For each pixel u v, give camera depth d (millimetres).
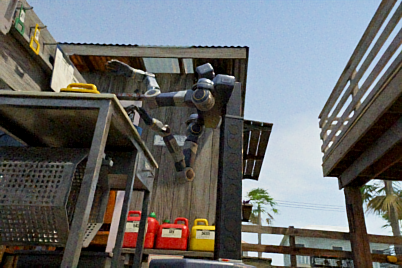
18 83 1765
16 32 1702
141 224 2014
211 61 4096
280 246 5908
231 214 1645
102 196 1662
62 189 1271
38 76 1930
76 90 1448
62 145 1920
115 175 1839
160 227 3095
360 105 4660
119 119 1509
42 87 1969
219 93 1793
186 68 4235
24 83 1812
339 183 6262
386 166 5026
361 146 5132
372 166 5495
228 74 4062
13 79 1728
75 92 1451
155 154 3677
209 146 3682
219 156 1887
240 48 3851
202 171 3561
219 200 1704
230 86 1736
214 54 3837
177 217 3365
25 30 1818
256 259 3461
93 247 6082
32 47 1778
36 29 1836
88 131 1716
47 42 2014
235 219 1638
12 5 990
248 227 6072
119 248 1592
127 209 1671
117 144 1858
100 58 4207
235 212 1652
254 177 6006
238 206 1667
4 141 3794
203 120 2102
